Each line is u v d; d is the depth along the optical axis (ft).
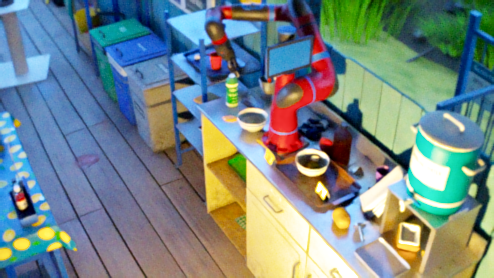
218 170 10.906
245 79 12.155
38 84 16.669
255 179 9.095
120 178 13.333
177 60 11.267
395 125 8.322
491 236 7.289
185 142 14.074
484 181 7.047
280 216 8.777
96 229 12.058
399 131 8.291
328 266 7.968
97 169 13.494
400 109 8.069
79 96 15.968
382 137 8.728
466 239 7.301
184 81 12.805
